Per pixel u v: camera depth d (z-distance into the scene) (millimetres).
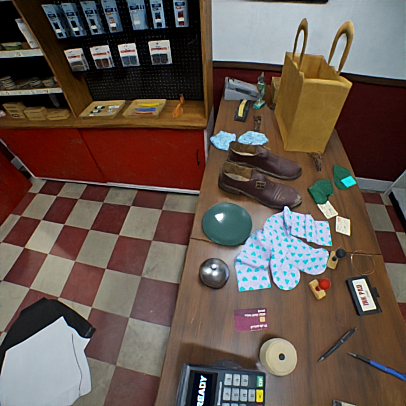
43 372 1058
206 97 1177
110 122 1334
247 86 1114
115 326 1237
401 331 443
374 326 454
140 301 1347
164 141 1439
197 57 1213
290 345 391
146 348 1159
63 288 1386
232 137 936
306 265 559
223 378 323
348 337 437
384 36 964
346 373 400
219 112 1085
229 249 614
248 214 669
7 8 1077
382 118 1320
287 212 657
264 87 1034
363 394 377
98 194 1955
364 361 407
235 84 1100
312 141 839
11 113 1477
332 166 818
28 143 1606
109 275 1461
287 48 1110
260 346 448
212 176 797
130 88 1444
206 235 626
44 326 1209
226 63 1235
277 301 514
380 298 494
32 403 976
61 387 1015
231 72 1287
